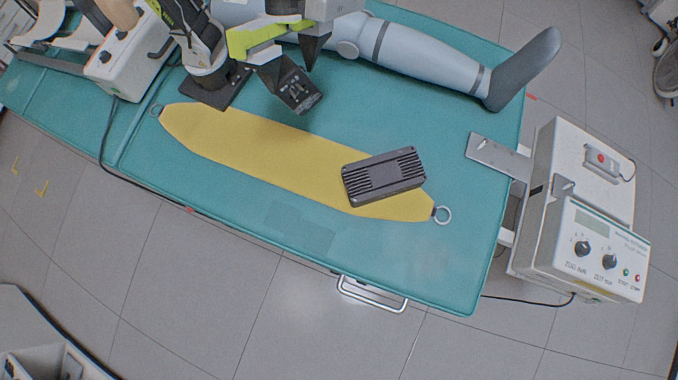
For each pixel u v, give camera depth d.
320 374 1.064
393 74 0.612
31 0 1.208
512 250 0.625
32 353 0.742
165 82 0.624
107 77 0.487
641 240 0.465
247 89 0.606
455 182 0.560
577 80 1.358
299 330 1.102
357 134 0.581
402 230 0.541
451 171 0.565
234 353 1.079
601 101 1.333
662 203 1.200
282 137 0.579
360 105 0.595
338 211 0.549
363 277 0.529
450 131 0.583
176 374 1.052
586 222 0.475
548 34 0.380
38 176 1.251
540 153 0.644
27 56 0.639
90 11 0.453
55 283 1.122
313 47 0.393
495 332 1.090
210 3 0.543
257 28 0.291
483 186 0.559
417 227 0.542
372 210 0.548
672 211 1.188
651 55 1.458
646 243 0.463
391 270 0.526
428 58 0.526
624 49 1.446
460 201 0.552
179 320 1.104
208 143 0.578
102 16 0.493
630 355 1.026
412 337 1.094
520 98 0.605
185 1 0.386
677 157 1.267
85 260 1.152
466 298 0.514
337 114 0.591
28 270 1.131
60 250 1.160
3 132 1.336
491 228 0.541
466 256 0.530
